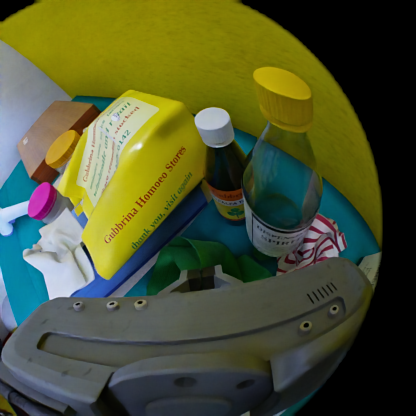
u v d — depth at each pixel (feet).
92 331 0.280
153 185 0.690
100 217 0.773
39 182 1.766
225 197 0.684
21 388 0.185
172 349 0.222
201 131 0.498
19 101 2.569
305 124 0.188
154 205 0.717
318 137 0.570
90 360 0.225
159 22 0.602
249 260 0.769
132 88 1.606
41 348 0.253
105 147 0.829
